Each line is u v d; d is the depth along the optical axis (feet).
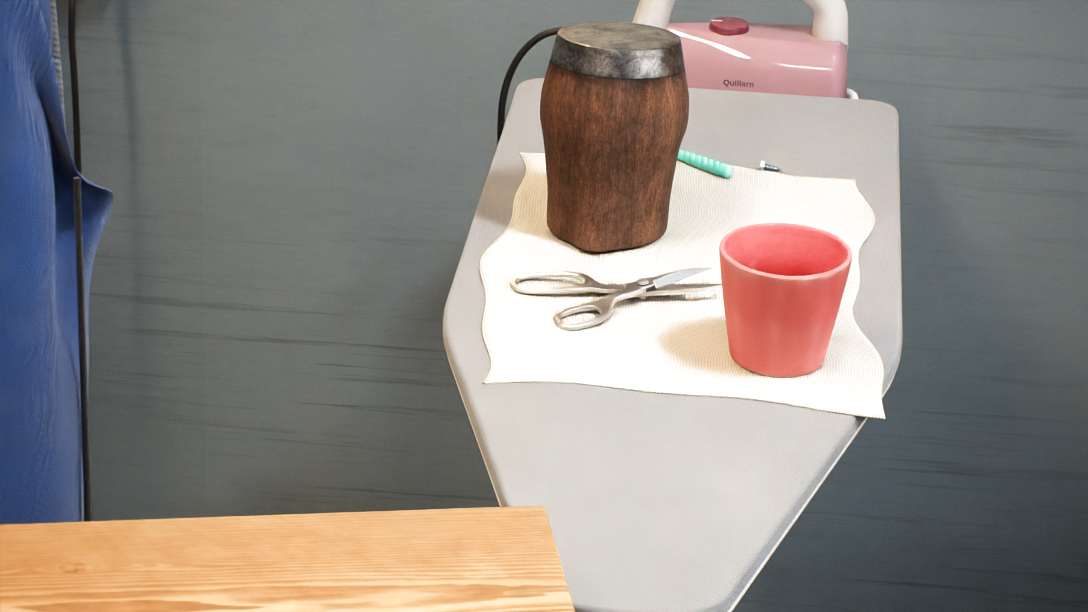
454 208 11.155
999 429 11.295
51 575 6.120
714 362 7.824
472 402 7.570
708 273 8.355
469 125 11.013
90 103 11.134
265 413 11.592
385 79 10.973
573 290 8.165
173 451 11.703
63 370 7.984
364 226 11.223
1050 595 11.561
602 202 8.408
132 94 11.102
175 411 11.629
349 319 11.389
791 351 7.698
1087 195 10.874
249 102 11.066
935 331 11.157
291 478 11.698
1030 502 11.407
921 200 10.949
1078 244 10.956
